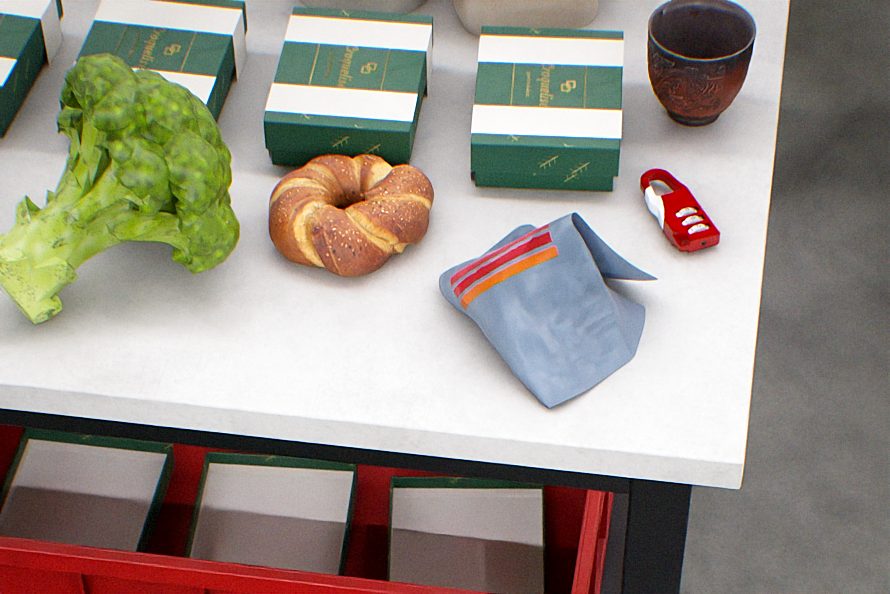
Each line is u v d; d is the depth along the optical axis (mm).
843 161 2755
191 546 1977
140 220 1419
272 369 1409
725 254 1478
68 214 1392
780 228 2675
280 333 1430
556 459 1378
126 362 1413
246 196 1518
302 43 1562
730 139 1556
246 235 1492
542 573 1973
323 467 2038
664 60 1512
